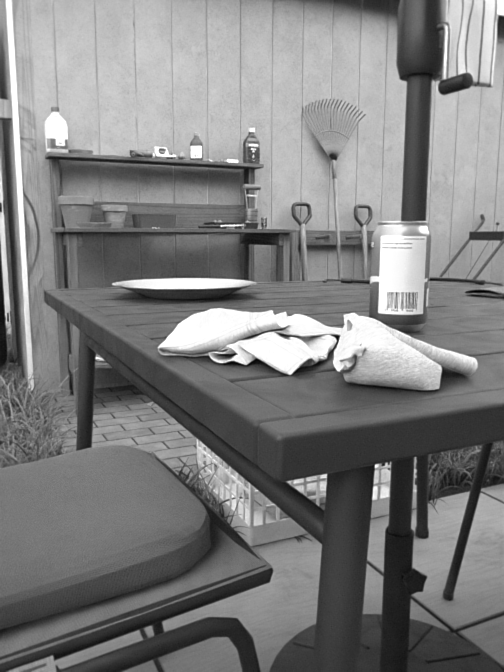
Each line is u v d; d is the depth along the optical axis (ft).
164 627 4.320
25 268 10.211
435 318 2.669
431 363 1.404
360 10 12.205
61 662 3.960
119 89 10.460
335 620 1.332
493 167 14.264
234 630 2.219
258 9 11.292
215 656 4.023
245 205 11.616
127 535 2.342
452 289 4.097
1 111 10.307
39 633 2.083
